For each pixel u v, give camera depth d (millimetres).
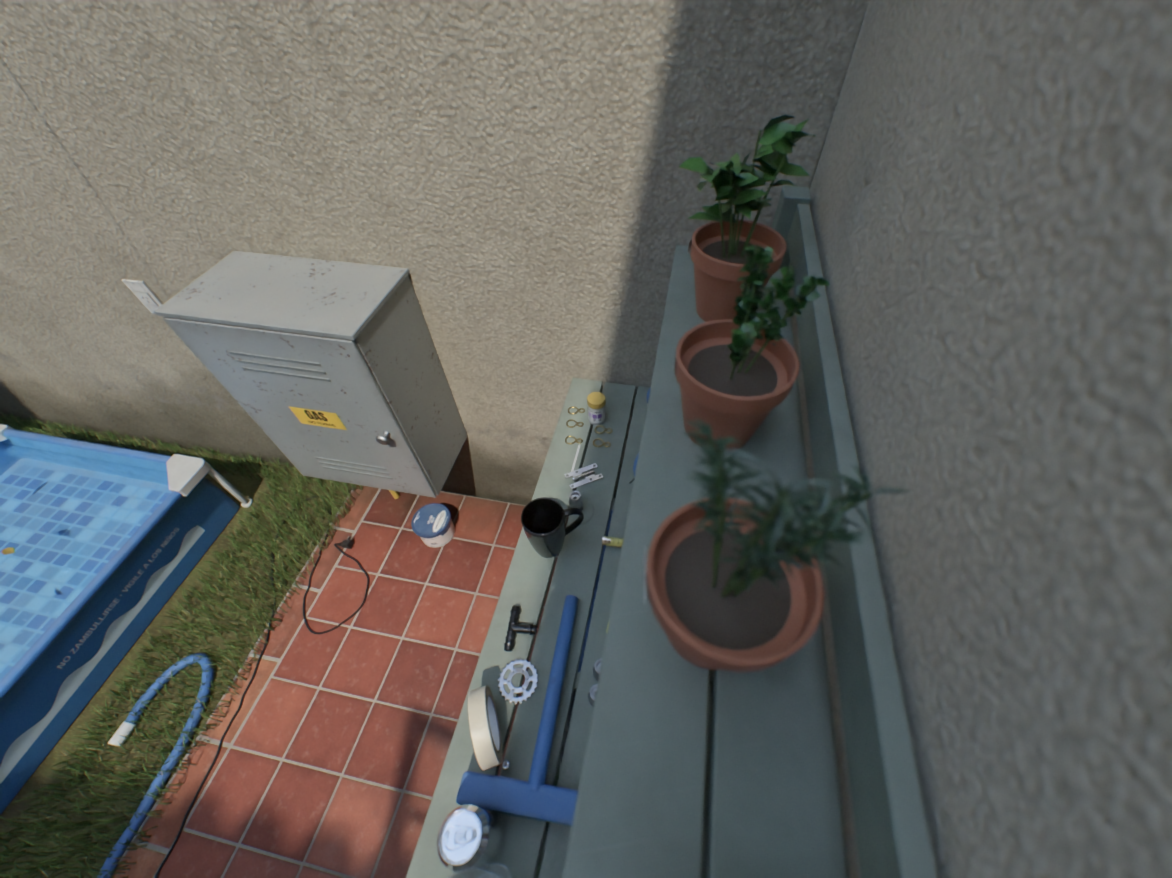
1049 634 228
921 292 398
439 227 1052
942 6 435
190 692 1541
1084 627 211
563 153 882
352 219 1080
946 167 387
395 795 1367
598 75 779
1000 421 283
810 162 816
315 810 1347
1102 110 241
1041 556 240
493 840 619
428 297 1214
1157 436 192
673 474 588
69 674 1462
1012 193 301
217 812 1347
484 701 700
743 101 768
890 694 324
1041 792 221
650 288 1068
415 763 1415
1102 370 221
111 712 1511
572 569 940
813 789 387
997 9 347
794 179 841
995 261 308
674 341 752
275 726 1481
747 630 373
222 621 1690
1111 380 215
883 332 460
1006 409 279
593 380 1284
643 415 1200
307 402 1212
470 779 685
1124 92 230
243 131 970
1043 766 222
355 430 1272
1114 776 190
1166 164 204
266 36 829
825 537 251
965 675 281
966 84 374
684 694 432
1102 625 203
